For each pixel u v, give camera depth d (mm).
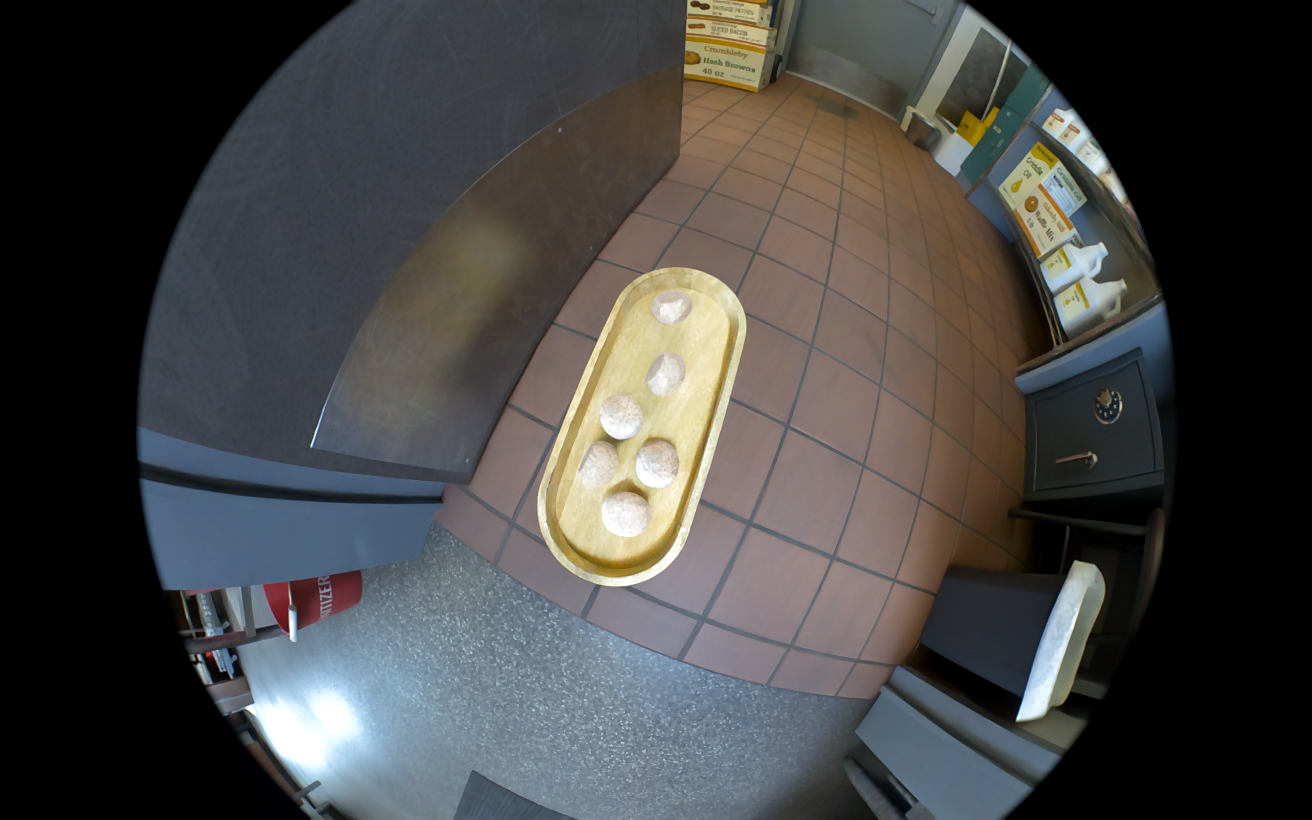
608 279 478
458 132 133
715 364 427
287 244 61
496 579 371
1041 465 333
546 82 160
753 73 655
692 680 337
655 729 314
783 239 505
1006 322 492
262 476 100
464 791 231
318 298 105
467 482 386
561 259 388
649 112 343
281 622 157
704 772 285
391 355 195
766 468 407
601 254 492
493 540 384
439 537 382
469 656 337
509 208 245
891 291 484
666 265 484
